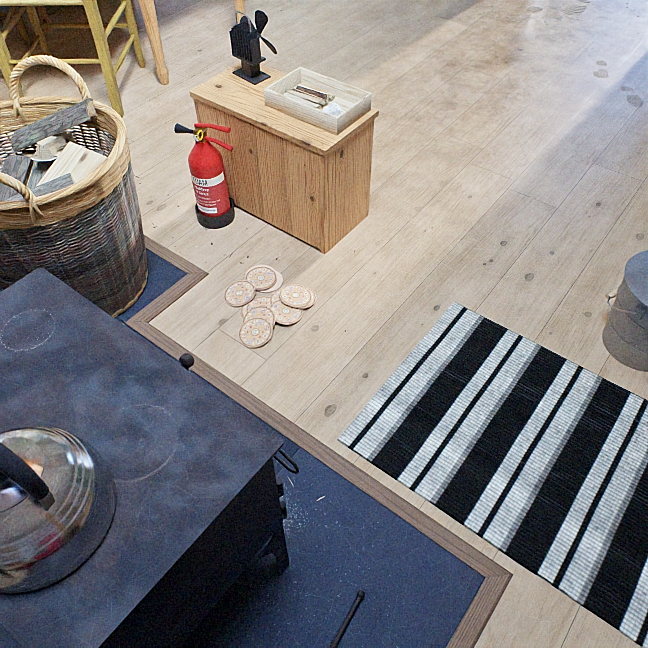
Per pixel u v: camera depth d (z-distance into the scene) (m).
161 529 0.759
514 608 1.237
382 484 1.409
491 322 1.732
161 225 2.029
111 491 0.762
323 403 1.564
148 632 0.835
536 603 1.243
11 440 0.704
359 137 1.751
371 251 1.939
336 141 1.647
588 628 1.212
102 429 0.854
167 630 0.889
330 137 1.660
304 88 1.790
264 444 0.837
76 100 1.593
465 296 1.808
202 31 2.988
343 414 1.542
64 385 0.903
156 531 0.757
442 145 2.328
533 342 1.683
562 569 1.281
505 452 1.465
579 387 1.585
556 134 2.373
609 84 2.625
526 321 1.742
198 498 0.786
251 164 1.873
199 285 1.844
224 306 1.787
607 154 2.283
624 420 1.521
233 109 1.759
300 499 1.383
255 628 1.206
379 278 1.859
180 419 0.864
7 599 0.706
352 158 1.777
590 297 1.802
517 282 1.845
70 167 1.454
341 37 2.936
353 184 1.860
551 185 2.160
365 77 2.678
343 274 1.872
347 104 1.762
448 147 2.319
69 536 0.690
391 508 1.365
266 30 2.991
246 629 1.205
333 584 1.260
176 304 1.794
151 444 0.838
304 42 2.904
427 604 1.234
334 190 1.780
